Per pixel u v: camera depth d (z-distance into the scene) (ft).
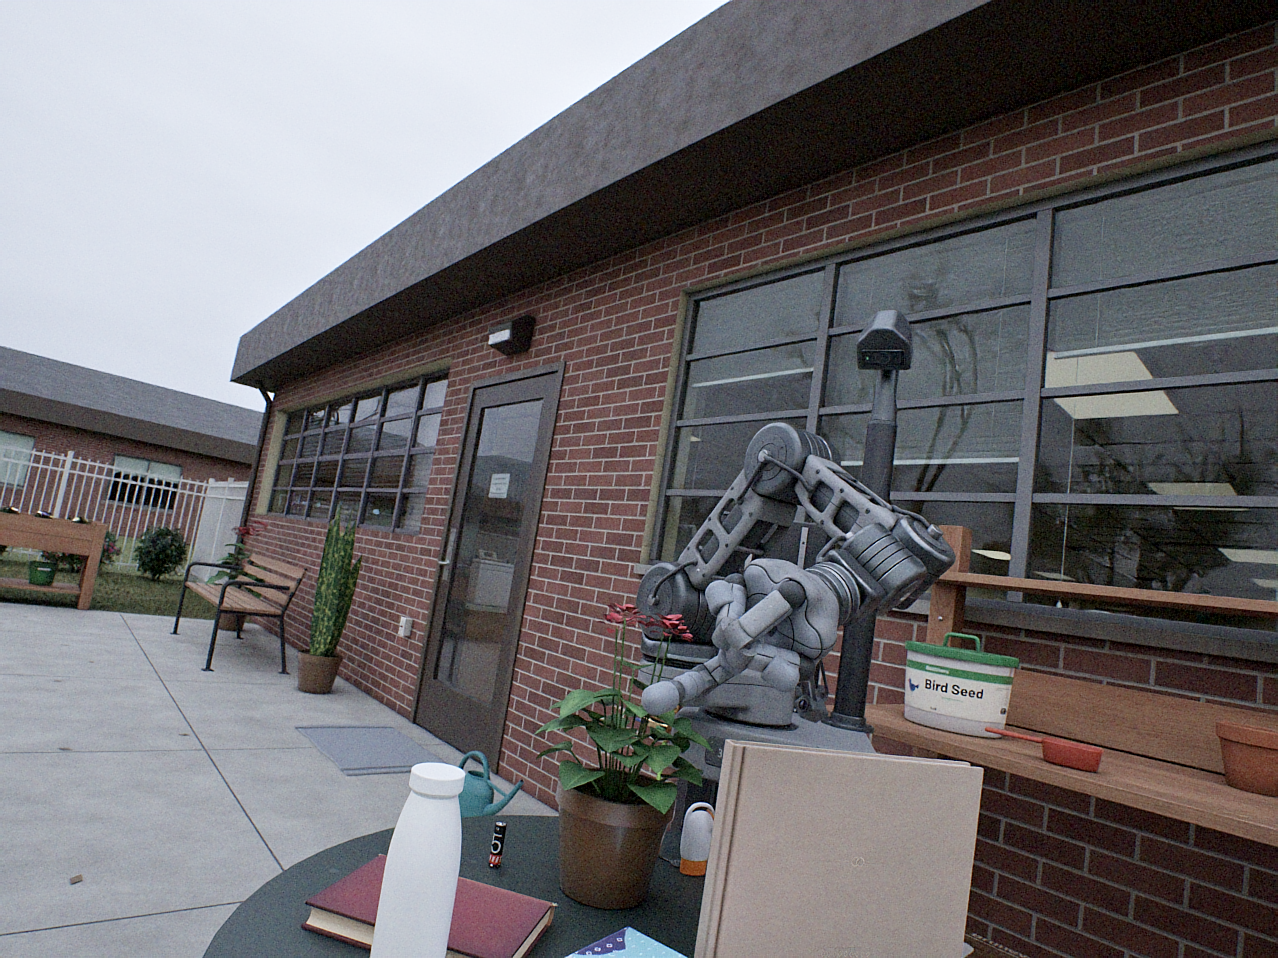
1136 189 6.260
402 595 15.562
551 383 12.672
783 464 2.817
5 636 15.188
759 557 3.204
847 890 2.223
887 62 6.760
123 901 5.957
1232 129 5.590
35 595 21.519
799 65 7.451
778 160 8.630
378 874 2.262
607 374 11.442
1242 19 5.561
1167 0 5.532
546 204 11.042
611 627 10.186
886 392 4.048
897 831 2.281
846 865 2.228
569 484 11.636
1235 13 5.521
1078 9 5.780
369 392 20.971
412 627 14.903
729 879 2.136
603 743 2.430
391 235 16.447
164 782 8.770
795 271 9.100
